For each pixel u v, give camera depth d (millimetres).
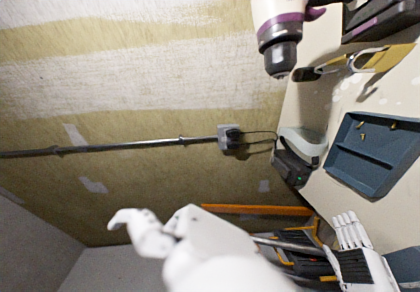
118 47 410
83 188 770
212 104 528
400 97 221
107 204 870
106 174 715
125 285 960
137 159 668
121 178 739
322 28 333
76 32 385
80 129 559
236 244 115
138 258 1104
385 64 219
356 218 300
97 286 965
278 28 178
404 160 212
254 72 470
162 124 566
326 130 360
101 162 666
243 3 369
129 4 359
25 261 823
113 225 155
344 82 300
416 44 198
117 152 636
